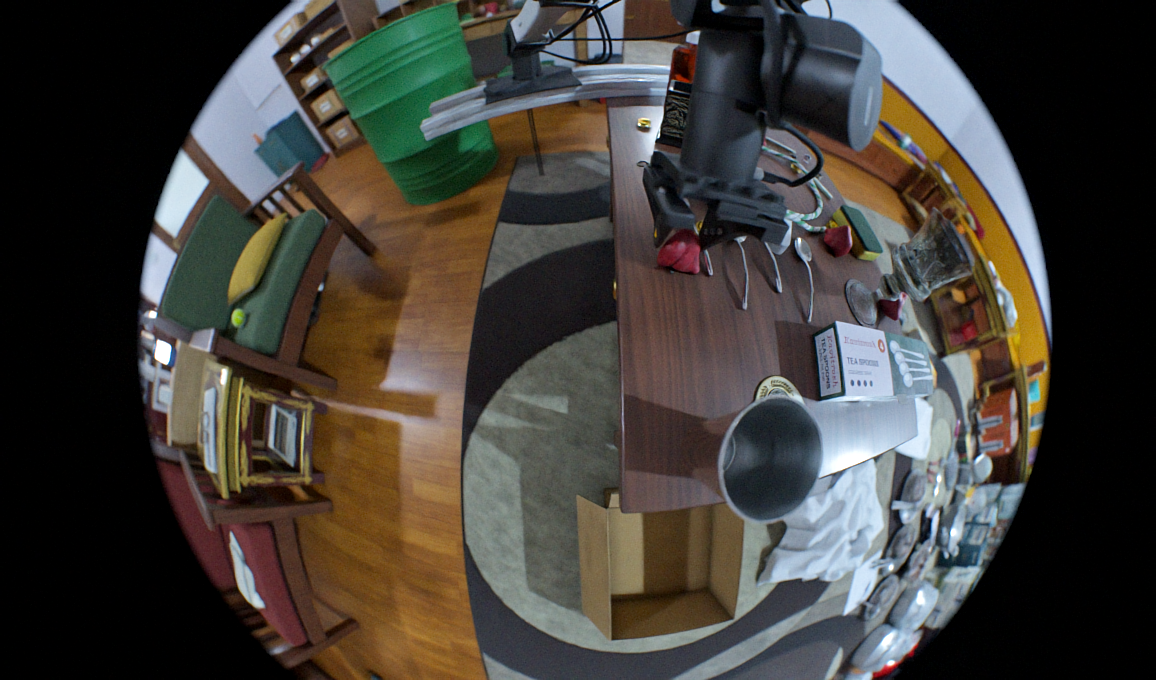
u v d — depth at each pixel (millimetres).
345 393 778
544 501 675
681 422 226
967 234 743
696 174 141
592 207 1017
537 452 723
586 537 548
